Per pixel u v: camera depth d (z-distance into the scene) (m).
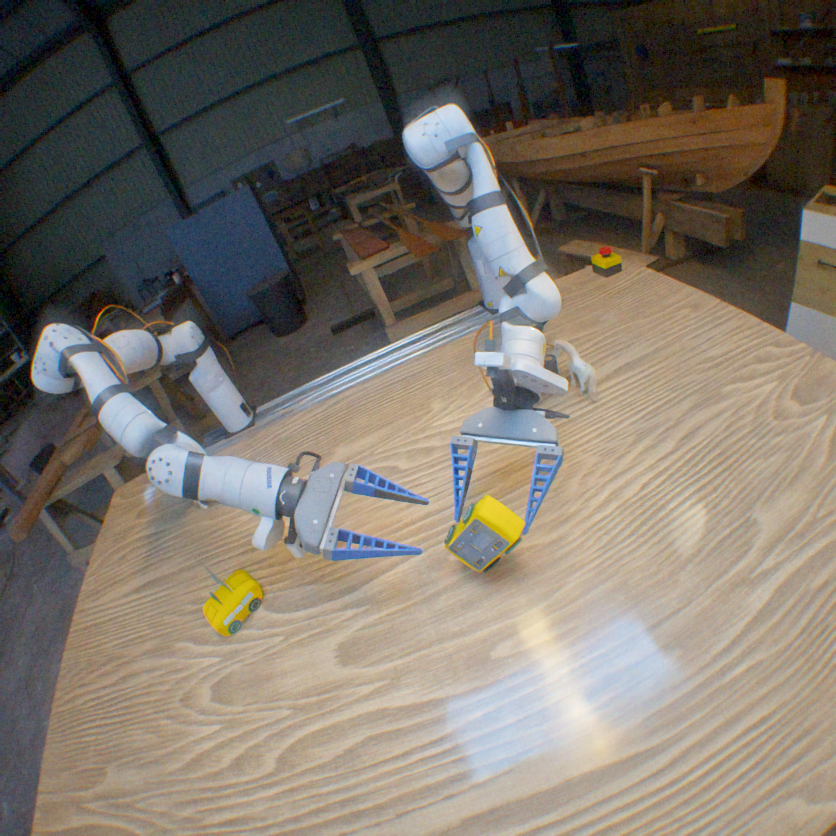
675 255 2.483
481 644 0.501
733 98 1.603
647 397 0.730
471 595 0.563
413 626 0.553
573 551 0.559
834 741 0.224
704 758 0.288
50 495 1.726
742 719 0.299
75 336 0.531
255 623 0.632
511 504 0.664
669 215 2.266
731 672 0.345
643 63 4.054
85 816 0.367
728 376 0.687
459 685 0.465
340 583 0.651
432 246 2.101
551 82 9.553
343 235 3.119
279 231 7.896
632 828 0.263
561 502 0.631
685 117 1.532
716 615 0.405
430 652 0.514
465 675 0.474
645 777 0.301
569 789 0.322
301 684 0.524
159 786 0.415
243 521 0.846
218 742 0.469
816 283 1.172
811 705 0.267
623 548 0.532
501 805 0.331
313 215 7.908
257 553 0.760
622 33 3.988
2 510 3.339
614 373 0.813
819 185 2.518
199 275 3.825
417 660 0.510
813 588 0.361
